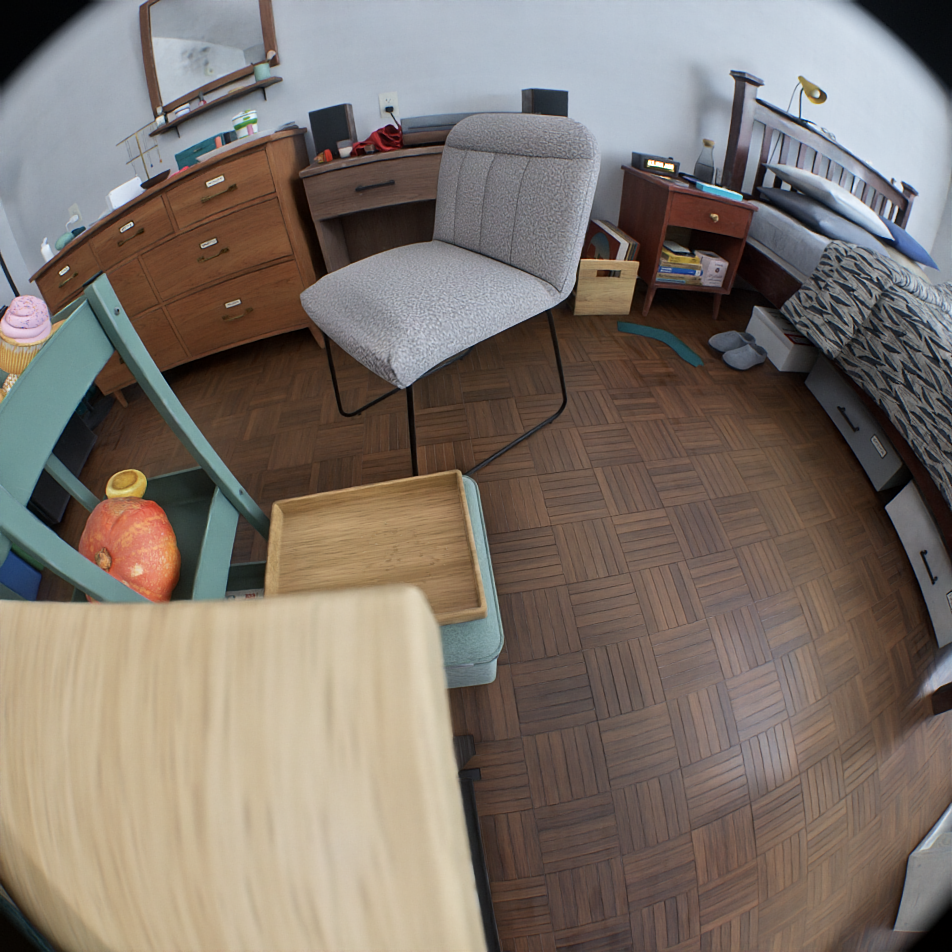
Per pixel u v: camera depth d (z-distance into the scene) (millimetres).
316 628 70
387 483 521
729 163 1010
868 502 892
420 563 480
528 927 421
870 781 430
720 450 1034
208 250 927
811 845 393
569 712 685
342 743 58
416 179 947
